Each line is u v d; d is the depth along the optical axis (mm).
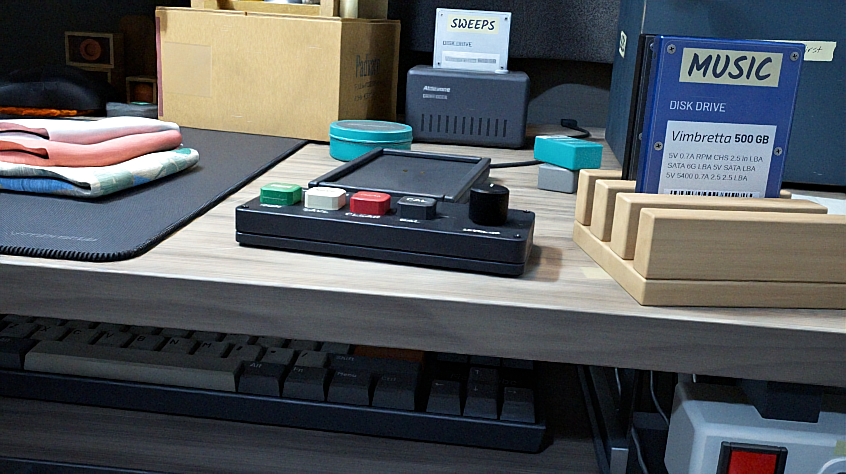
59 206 438
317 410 421
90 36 875
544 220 487
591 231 413
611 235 384
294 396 427
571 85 957
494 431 414
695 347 339
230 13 703
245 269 363
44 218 413
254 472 388
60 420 425
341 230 383
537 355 345
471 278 370
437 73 733
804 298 354
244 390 429
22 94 781
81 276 353
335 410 420
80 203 447
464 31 753
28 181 457
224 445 410
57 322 477
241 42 706
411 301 344
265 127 719
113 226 406
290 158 638
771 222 343
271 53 701
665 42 366
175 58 725
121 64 892
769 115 380
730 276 347
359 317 347
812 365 337
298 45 694
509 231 381
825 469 344
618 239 375
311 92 701
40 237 380
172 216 432
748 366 339
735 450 344
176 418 434
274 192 404
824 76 610
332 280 356
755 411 362
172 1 970
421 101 740
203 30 713
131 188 490
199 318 353
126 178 472
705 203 368
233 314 352
